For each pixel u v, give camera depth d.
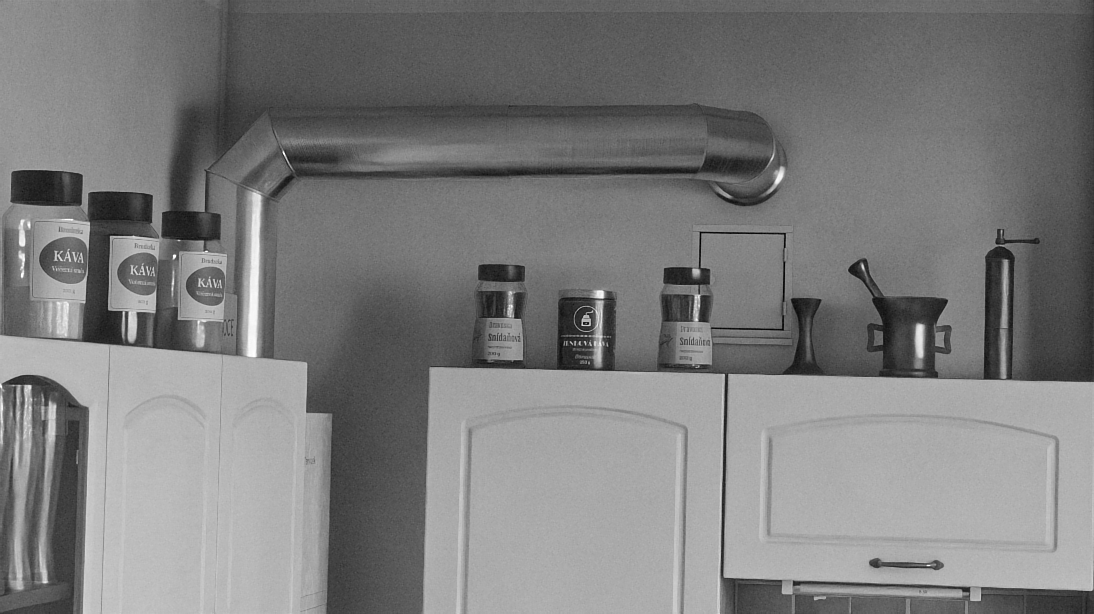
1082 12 4.450
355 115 4.288
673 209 4.540
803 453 4.182
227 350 3.973
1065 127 4.446
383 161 4.275
